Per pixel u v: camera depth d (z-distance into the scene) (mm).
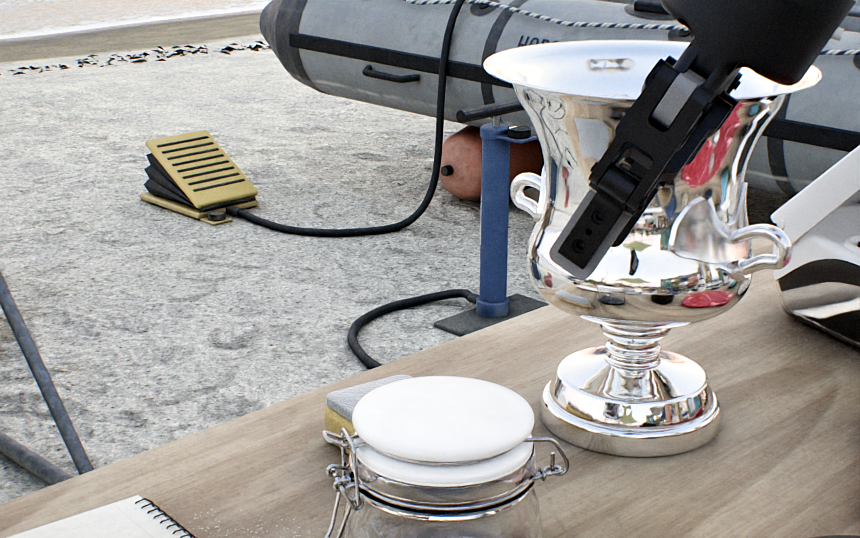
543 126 830
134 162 4723
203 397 2817
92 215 4094
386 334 3166
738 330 1088
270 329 3192
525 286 3496
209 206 4050
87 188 4390
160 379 2905
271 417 925
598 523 789
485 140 3110
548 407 906
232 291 3446
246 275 3567
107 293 3426
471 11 3903
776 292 1176
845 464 863
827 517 797
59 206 4186
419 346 3095
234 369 2960
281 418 924
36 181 4470
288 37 4420
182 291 3444
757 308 1137
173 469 851
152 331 3175
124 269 3608
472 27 3871
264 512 799
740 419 926
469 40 3863
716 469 855
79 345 3089
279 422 918
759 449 882
